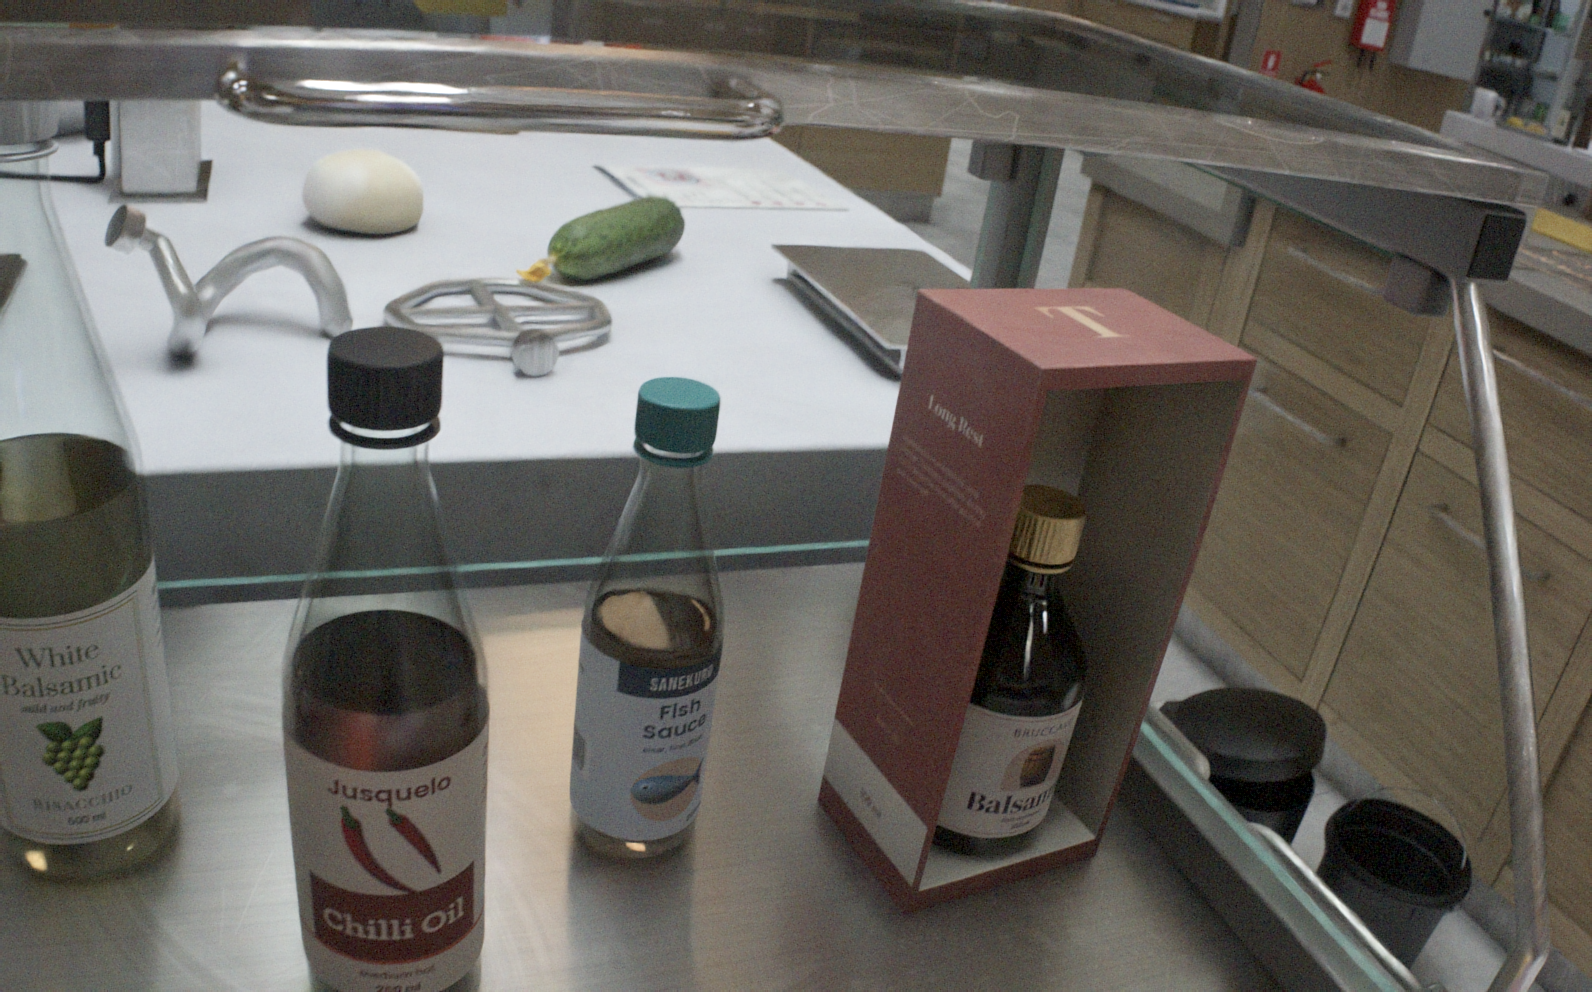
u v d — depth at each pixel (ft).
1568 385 5.143
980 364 1.321
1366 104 20.175
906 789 1.521
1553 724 5.256
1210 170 8.391
